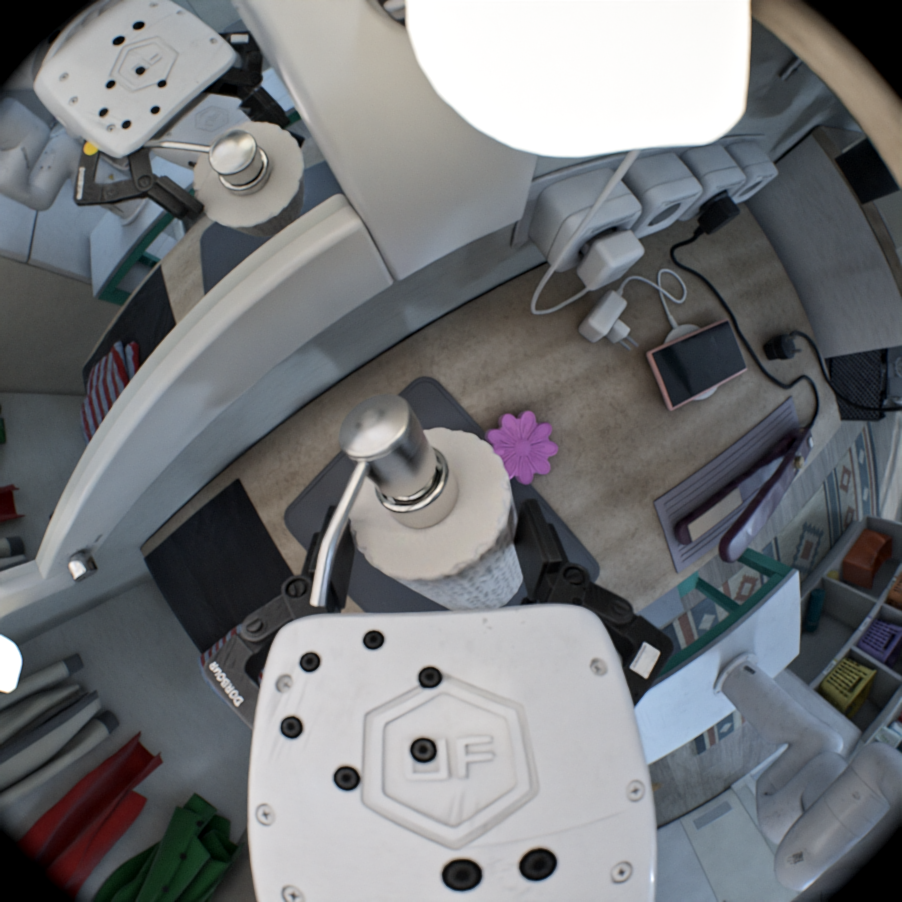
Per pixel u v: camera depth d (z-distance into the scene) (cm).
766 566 49.2
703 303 32.5
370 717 6.0
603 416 34.8
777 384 32.2
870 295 17.9
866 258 15.6
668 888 68.1
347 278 13.9
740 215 30.1
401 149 7.9
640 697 7.6
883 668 34.7
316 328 16.7
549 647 7.5
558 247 21.4
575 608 8.6
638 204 17.4
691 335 31.3
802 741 19.4
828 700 50.2
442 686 6.7
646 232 23.1
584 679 6.7
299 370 28.1
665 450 34.6
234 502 38.3
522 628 8.1
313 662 7.0
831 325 27.8
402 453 10.5
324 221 10.7
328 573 8.8
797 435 30.0
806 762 16.0
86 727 28.6
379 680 6.8
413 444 10.8
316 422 36.8
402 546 13.9
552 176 16.8
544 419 35.2
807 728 20.2
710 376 31.5
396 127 6.8
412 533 14.1
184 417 15.4
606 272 20.7
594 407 34.8
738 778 122.1
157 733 48.1
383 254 13.8
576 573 11.3
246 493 38.0
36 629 28.3
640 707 45.3
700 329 31.3
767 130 13.1
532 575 13.0
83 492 12.8
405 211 11.3
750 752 119.0
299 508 37.6
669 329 33.2
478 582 15.4
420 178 9.7
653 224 22.3
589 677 6.8
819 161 13.4
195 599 40.5
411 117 6.6
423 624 8.2
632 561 36.0
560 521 35.9
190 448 26.7
